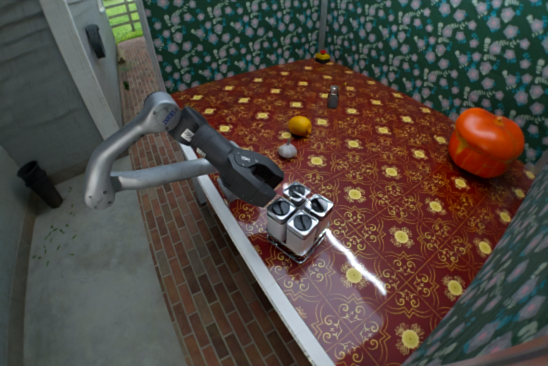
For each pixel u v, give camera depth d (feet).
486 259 1.745
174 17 3.303
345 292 1.661
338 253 1.887
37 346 3.426
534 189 1.984
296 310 1.594
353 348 1.390
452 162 2.641
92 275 4.588
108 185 1.484
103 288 4.401
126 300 4.259
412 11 3.122
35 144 5.606
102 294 4.309
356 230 2.033
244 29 4.034
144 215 5.764
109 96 7.474
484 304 1.002
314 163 2.649
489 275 1.327
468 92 2.967
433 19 2.919
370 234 1.998
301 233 1.564
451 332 1.082
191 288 4.491
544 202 1.324
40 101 5.099
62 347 3.494
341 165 2.620
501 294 0.906
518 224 1.624
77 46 4.870
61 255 4.887
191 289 4.477
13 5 3.561
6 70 4.197
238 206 2.249
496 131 2.019
